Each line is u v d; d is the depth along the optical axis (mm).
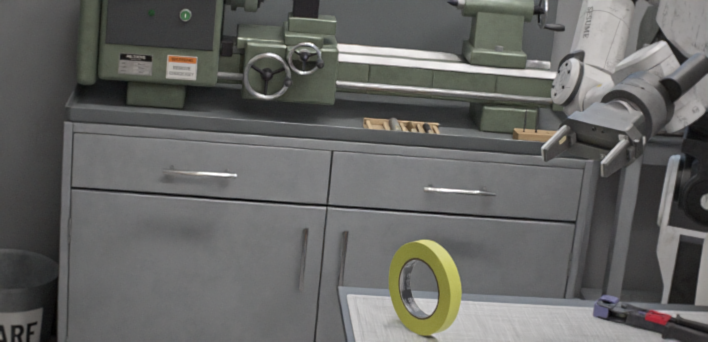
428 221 3181
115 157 3077
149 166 3090
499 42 3303
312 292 3208
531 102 3292
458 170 3152
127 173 3090
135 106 3225
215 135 3082
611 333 1865
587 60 2185
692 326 1877
